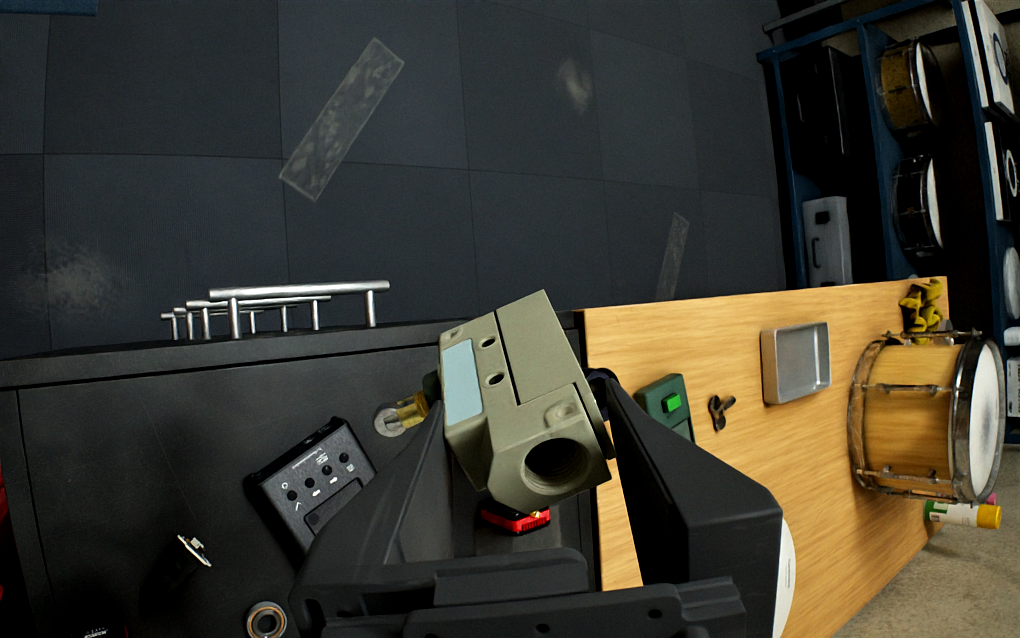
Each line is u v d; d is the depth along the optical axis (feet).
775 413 2.717
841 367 3.126
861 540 3.283
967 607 3.128
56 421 1.167
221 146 4.118
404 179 4.951
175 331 3.036
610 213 6.296
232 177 4.161
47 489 1.145
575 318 2.087
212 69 4.079
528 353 0.661
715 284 7.298
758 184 7.965
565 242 5.925
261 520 1.418
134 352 1.281
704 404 2.405
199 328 4.006
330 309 4.559
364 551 0.405
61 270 3.499
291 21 4.420
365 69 4.773
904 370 3.025
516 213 5.596
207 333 2.112
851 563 3.207
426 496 0.508
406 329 1.680
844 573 3.155
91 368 1.226
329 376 1.536
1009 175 5.967
